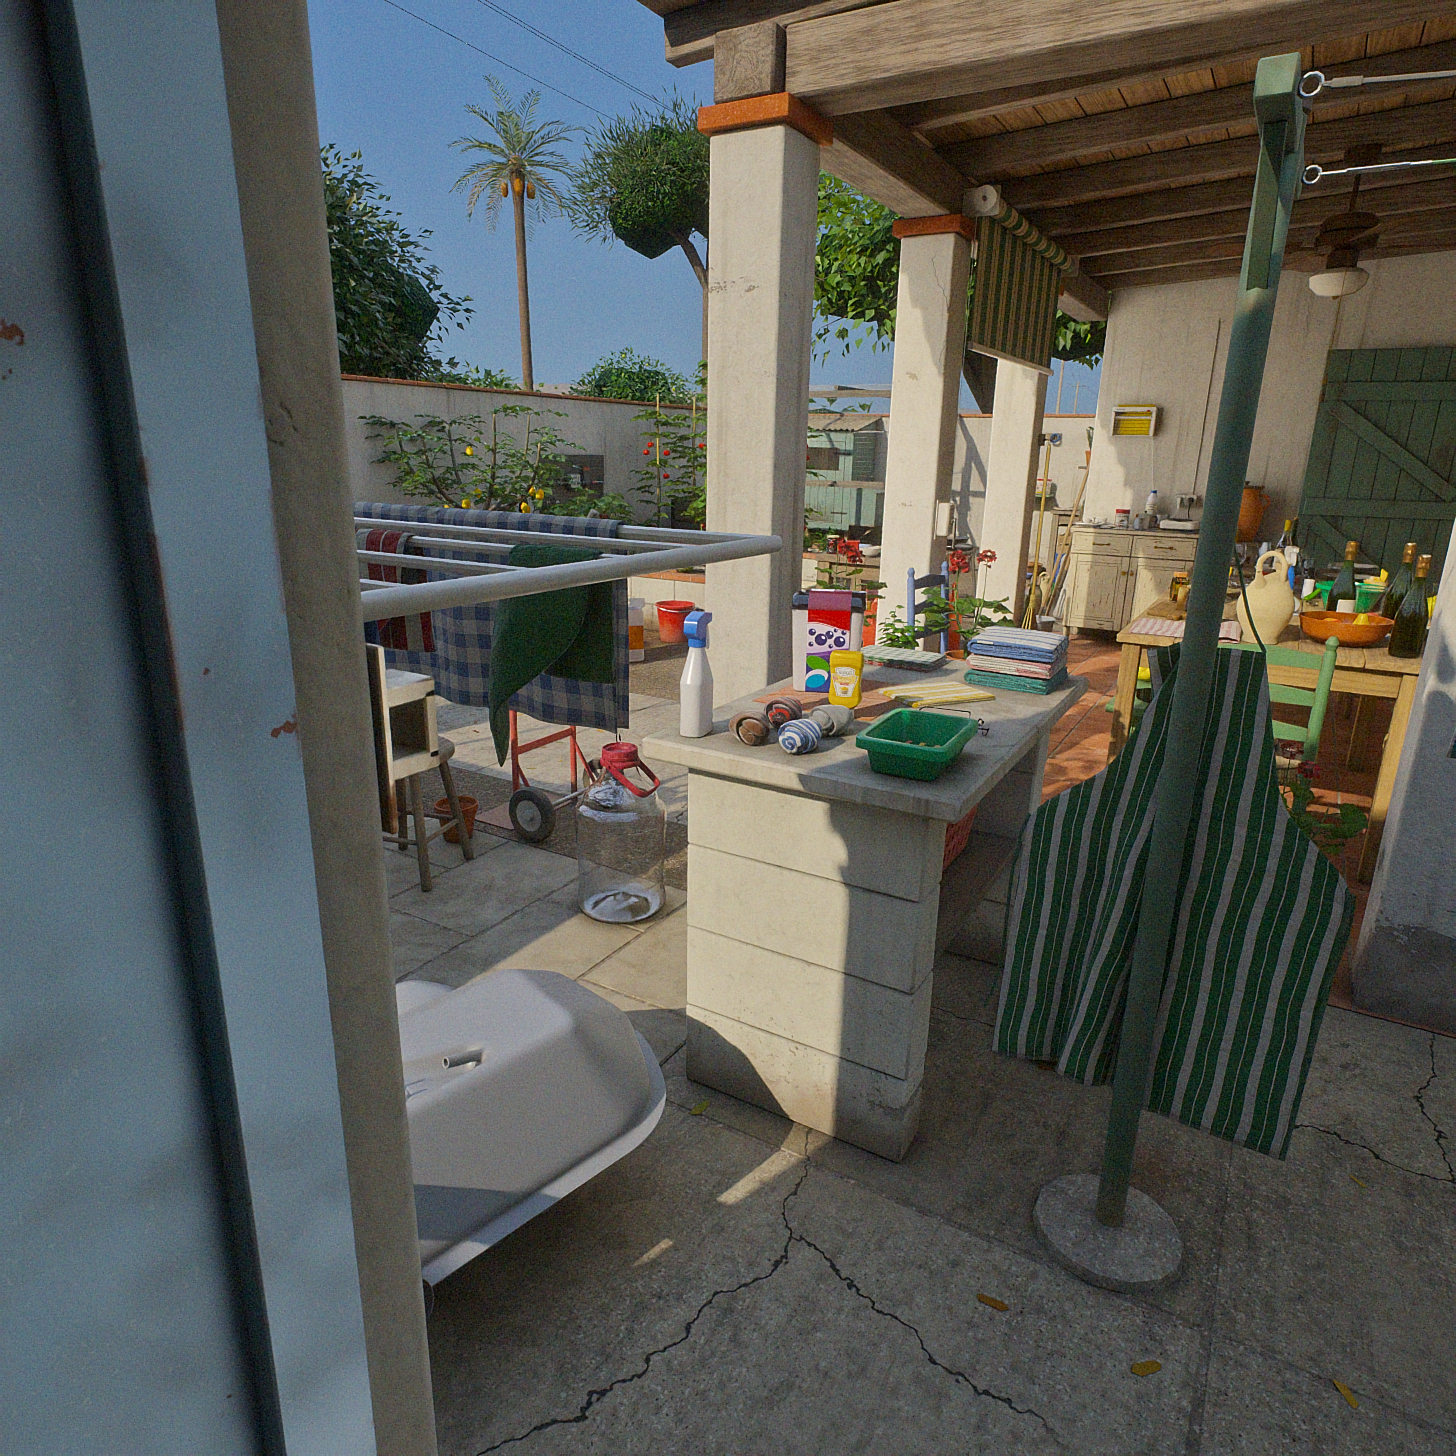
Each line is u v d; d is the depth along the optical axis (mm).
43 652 233
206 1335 304
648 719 4911
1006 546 5786
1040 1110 2048
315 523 297
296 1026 300
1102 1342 1519
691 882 1986
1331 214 5014
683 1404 1405
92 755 246
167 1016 275
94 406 234
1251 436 1330
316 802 314
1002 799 2500
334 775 318
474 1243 1428
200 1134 290
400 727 368
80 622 239
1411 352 6035
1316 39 2859
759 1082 2015
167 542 242
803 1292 1595
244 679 266
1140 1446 1363
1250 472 6712
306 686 304
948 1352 1496
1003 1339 1520
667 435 9353
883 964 1794
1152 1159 1915
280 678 276
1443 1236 1746
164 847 266
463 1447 1340
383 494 7364
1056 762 4370
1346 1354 1512
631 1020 2334
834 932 1834
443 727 4693
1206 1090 1603
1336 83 1046
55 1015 249
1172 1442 1370
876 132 3247
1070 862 1638
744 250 2830
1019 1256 1677
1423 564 2997
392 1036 361
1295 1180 1870
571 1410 1393
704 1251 1671
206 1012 281
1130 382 6959
